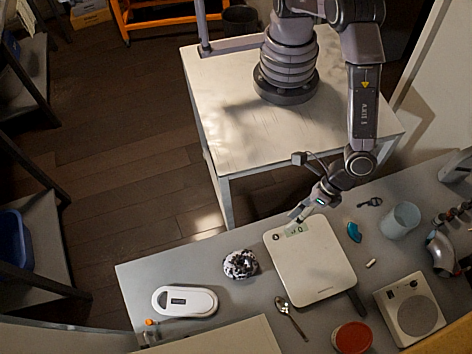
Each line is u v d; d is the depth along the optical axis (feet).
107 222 5.983
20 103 6.503
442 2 2.756
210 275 2.791
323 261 2.773
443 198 3.079
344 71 3.761
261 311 2.642
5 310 4.476
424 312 2.413
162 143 6.769
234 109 3.503
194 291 2.677
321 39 4.033
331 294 2.638
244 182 6.336
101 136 6.885
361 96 1.771
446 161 3.278
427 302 2.452
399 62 7.861
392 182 3.173
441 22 3.027
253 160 3.214
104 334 2.254
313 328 2.563
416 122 3.975
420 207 3.042
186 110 7.153
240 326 1.966
